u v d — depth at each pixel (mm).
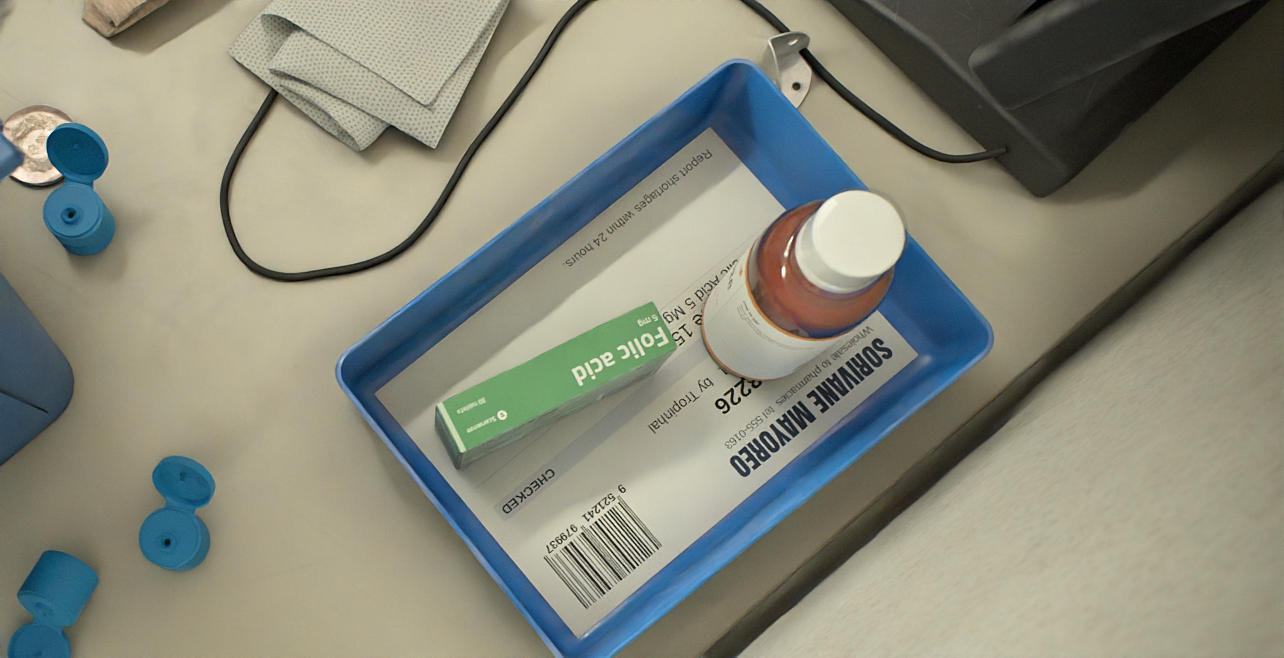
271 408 553
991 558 380
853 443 525
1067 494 380
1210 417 345
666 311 555
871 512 595
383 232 566
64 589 510
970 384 553
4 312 409
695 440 546
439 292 523
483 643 536
